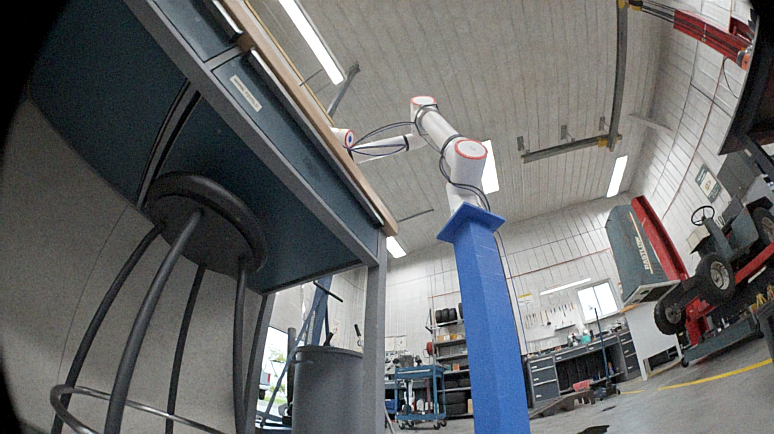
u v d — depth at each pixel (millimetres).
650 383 1507
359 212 661
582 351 3331
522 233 5670
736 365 390
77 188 228
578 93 2971
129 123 241
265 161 394
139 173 349
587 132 3584
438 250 6585
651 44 1728
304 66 2797
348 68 2928
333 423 743
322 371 830
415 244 6660
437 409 2741
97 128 200
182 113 277
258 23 1042
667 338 1712
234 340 382
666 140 2614
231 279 815
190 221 299
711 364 742
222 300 753
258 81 346
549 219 5486
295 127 449
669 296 1247
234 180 439
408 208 5513
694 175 2113
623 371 2825
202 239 398
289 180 440
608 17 1733
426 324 5232
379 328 616
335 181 572
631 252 1425
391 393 5158
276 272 772
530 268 5156
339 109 3488
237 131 331
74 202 222
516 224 5852
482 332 551
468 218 715
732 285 617
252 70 329
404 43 2662
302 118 435
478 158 667
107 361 280
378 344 590
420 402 4606
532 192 5045
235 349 375
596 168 4268
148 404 364
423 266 6543
